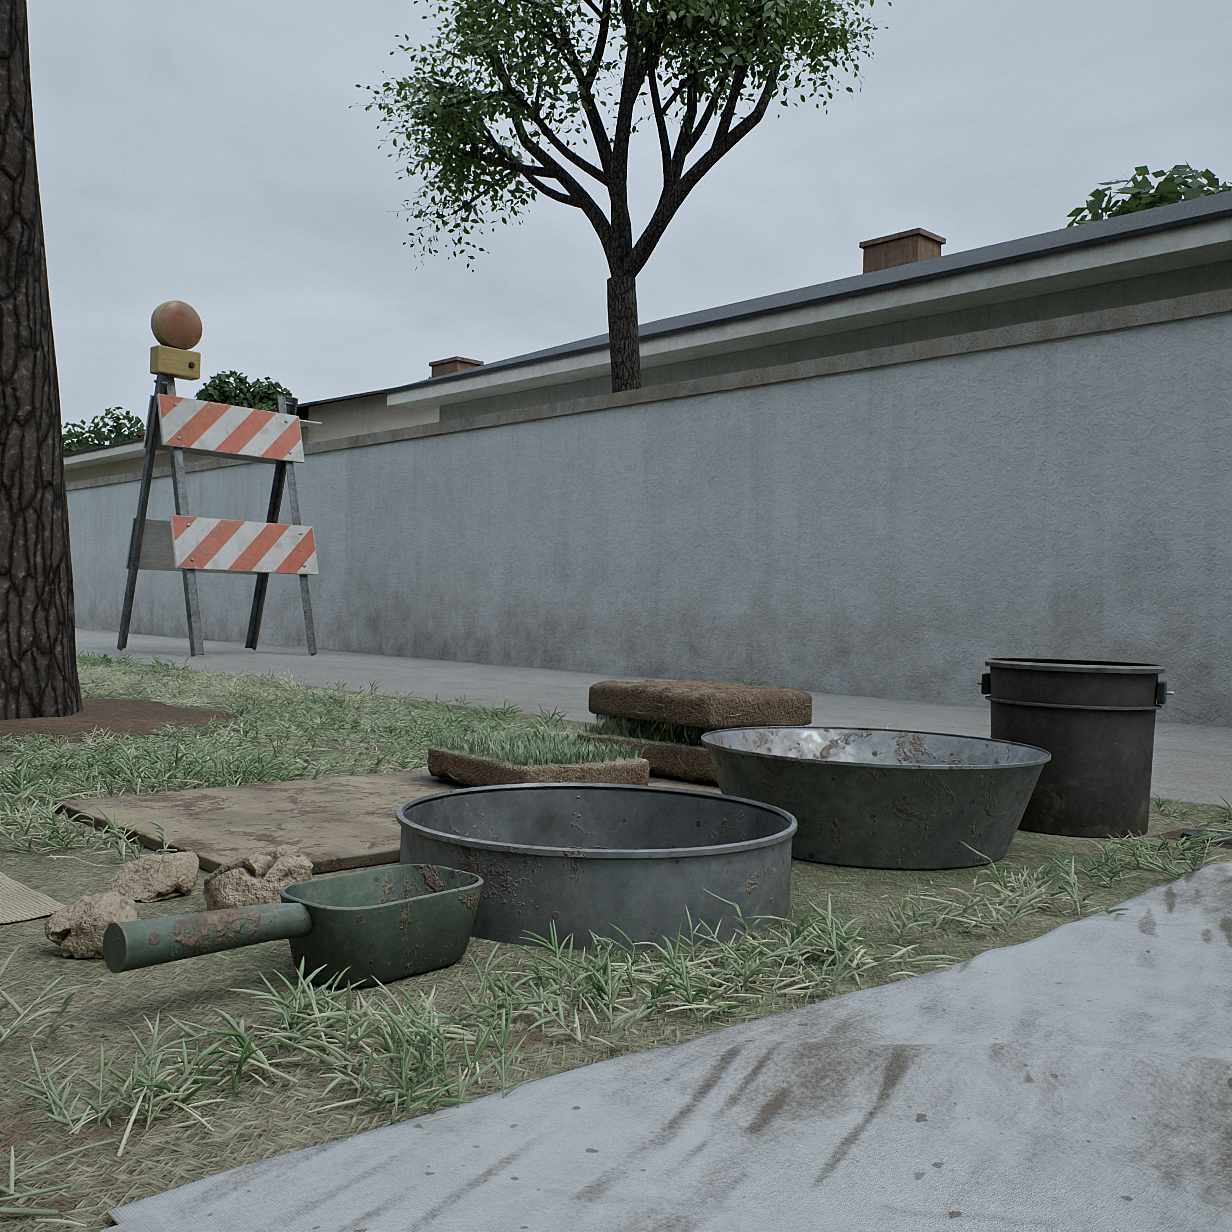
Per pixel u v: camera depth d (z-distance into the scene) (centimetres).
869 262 1609.1
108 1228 42.5
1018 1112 54.6
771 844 86.7
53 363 215.1
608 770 138.0
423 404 1511.9
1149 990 74.2
